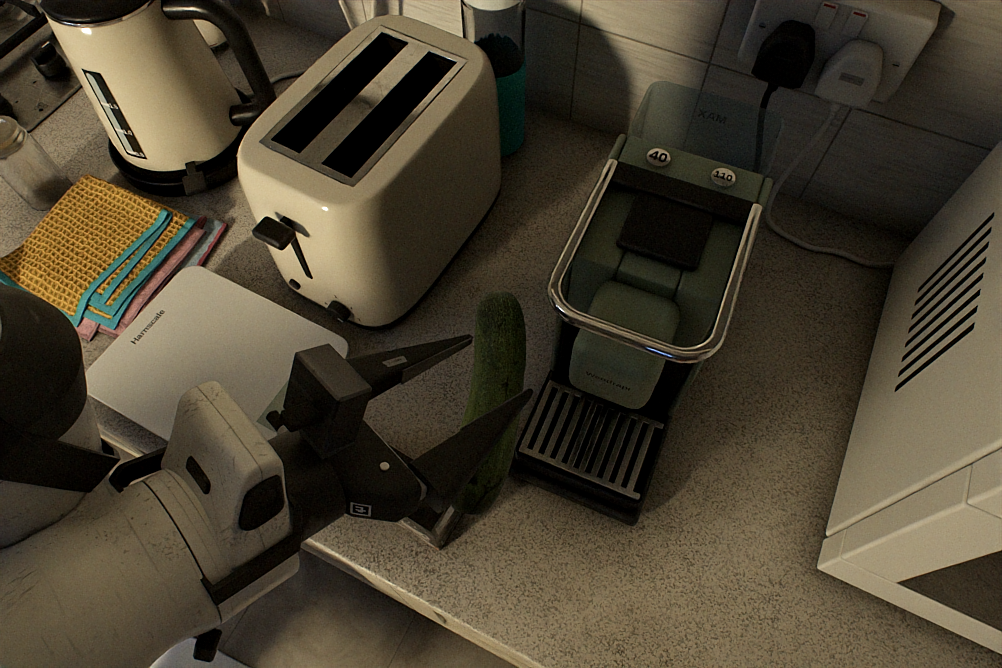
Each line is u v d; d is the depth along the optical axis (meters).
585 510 0.616
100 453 0.335
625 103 0.799
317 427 0.356
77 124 0.861
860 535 0.512
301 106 0.605
